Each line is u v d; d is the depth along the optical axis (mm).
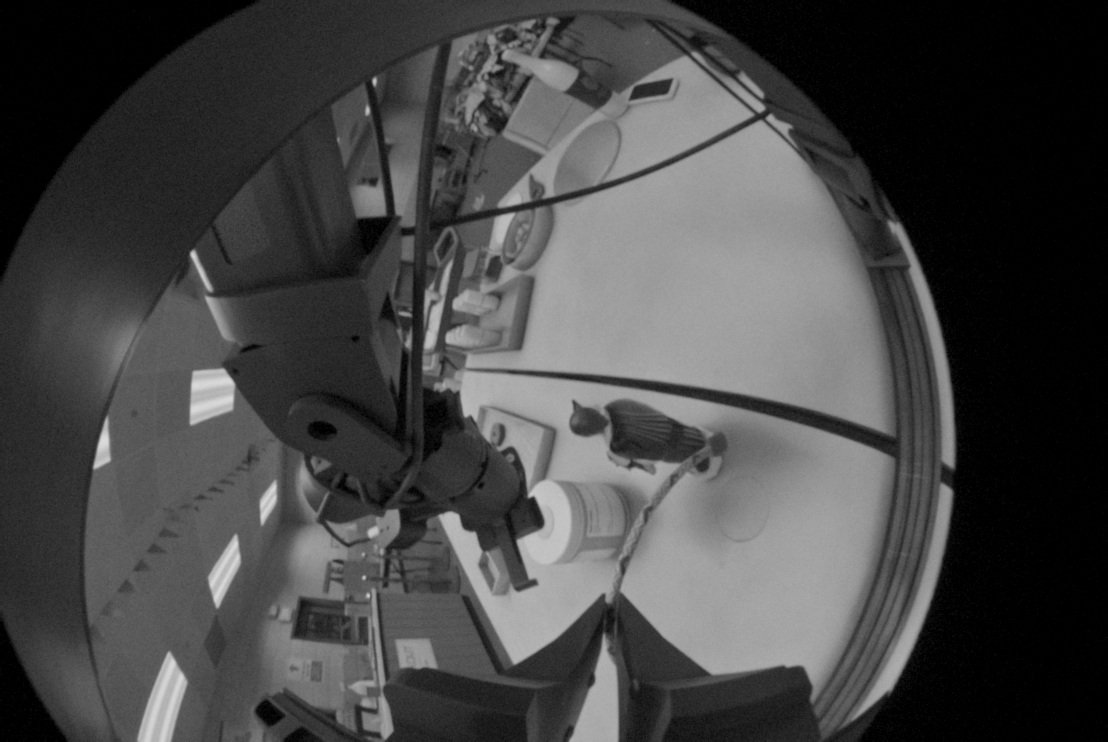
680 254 292
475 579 832
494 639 2127
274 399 107
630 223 376
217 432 2998
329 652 3572
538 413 635
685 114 180
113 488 1143
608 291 442
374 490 171
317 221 64
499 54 798
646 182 320
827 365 126
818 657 81
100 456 992
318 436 121
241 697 2239
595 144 411
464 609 2495
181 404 2087
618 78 856
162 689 1133
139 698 764
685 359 304
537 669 59
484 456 194
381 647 1873
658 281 337
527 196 763
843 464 111
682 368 308
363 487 160
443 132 5239
